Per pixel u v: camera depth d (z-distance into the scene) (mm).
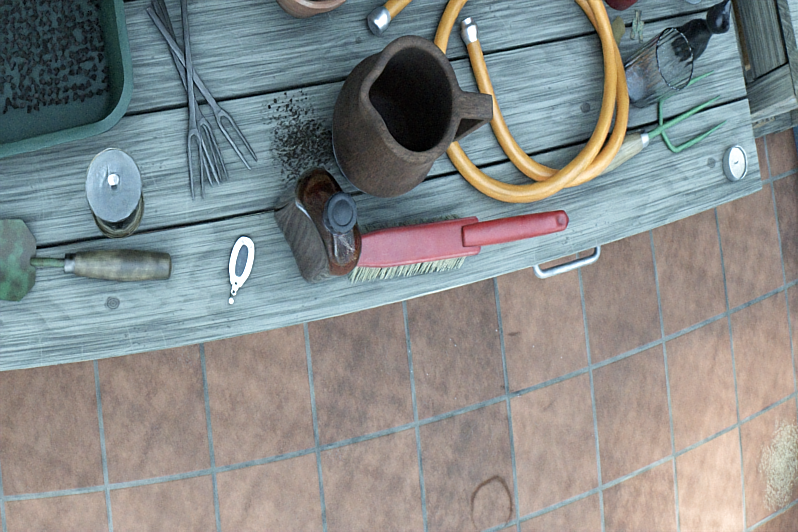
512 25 1016
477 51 988
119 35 917
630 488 1646
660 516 1624
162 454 1710
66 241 970
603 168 928
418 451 1695
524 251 952
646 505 1633
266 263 958
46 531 1674
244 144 990
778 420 1653
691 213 953
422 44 831
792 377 1675
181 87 1006
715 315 1727
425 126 934
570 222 958
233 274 949
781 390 1670
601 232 953
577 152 977
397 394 1725
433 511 1663
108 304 951
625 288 1755
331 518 1669
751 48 1019
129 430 1722
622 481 1651
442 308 1764
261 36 1018
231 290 948
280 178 981
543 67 1004
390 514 1665
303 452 1703
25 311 950
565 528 1635
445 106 848
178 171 985
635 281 1758
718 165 966
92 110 997
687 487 1635
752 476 1626
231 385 1740
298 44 1015
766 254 1754
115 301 952
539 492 1659
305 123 994
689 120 982
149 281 956
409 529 1656
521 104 994
